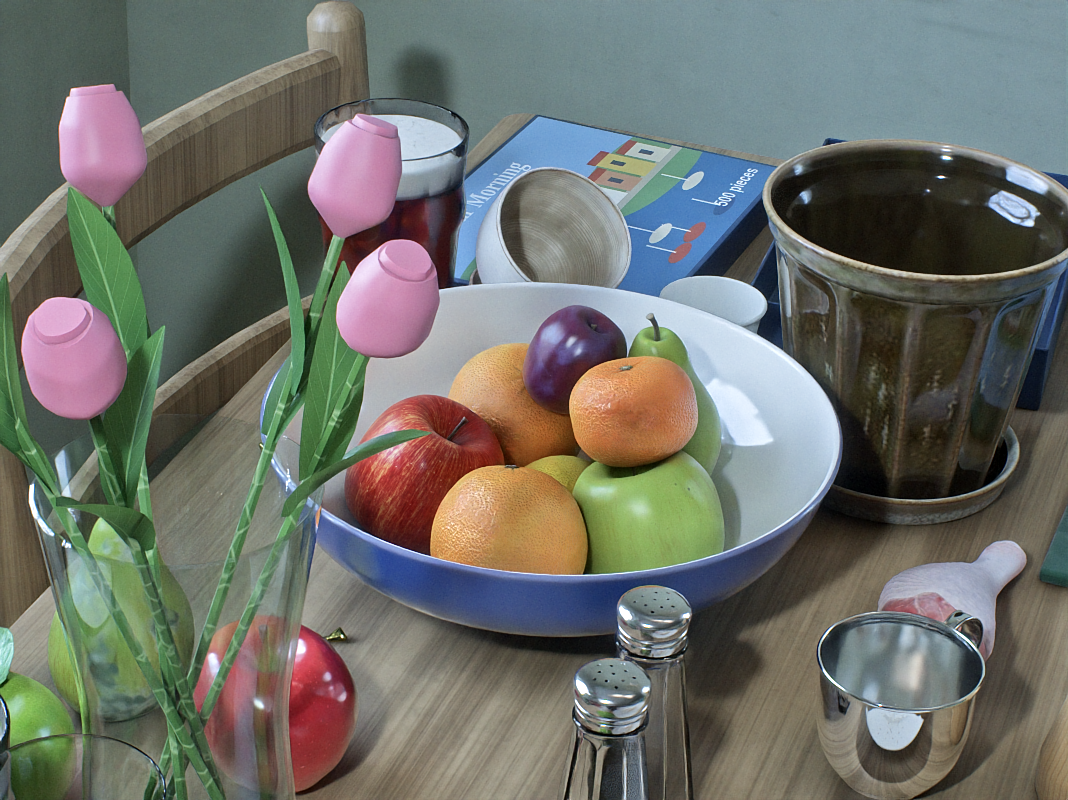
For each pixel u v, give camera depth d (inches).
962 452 52.26
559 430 50.34
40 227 54.05
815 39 77.68
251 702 42.61
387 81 83.73
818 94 78.50
